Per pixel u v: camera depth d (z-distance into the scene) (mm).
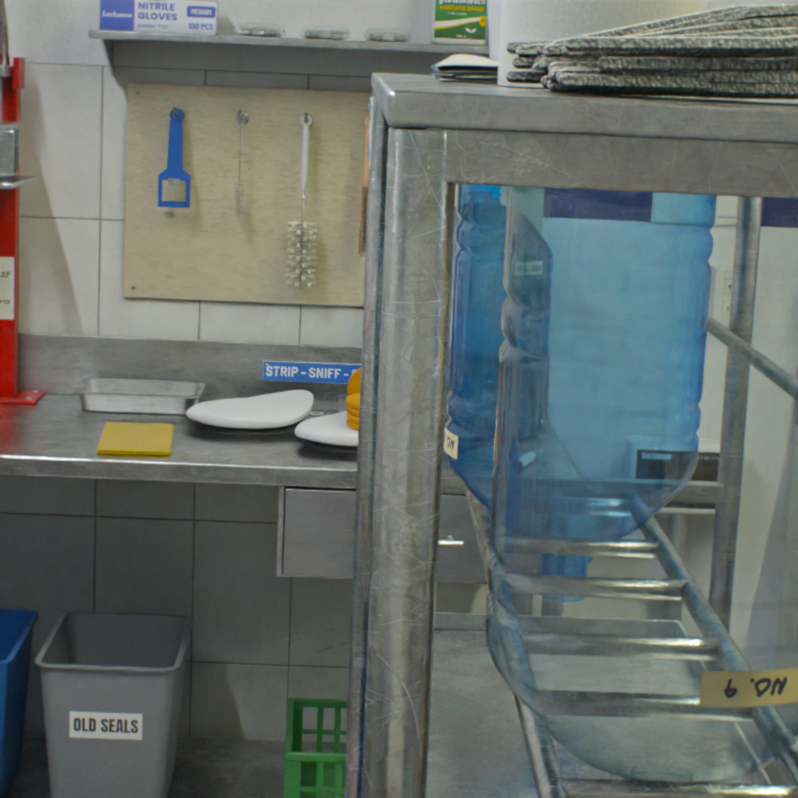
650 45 796
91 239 3685
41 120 3643
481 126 744
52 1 3603
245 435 3401
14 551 3793
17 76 3504
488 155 745
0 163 3400
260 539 3797
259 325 3720
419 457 764
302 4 3612
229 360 3717
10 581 3803
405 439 762
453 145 744
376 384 2138
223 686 3850
